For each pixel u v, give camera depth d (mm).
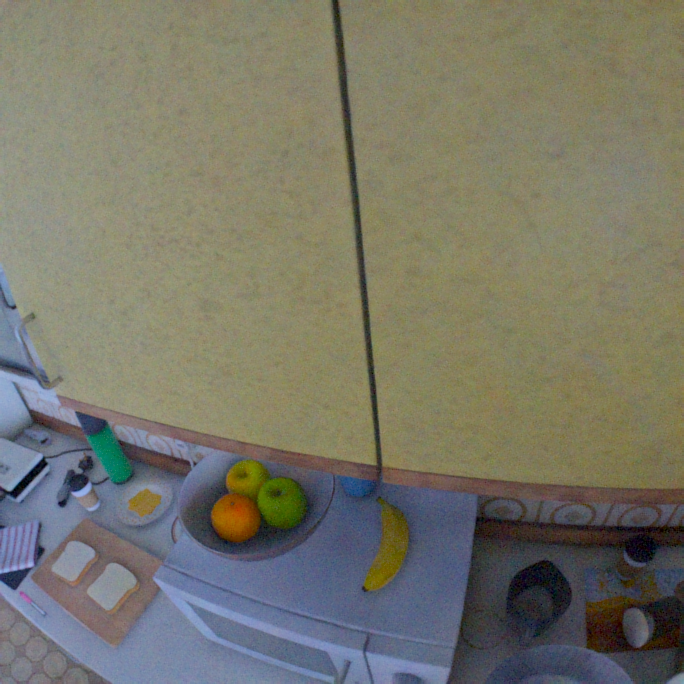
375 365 323
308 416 372
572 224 230
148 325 381
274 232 293
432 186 246
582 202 222
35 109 300
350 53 219
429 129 230
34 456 1032
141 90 266
